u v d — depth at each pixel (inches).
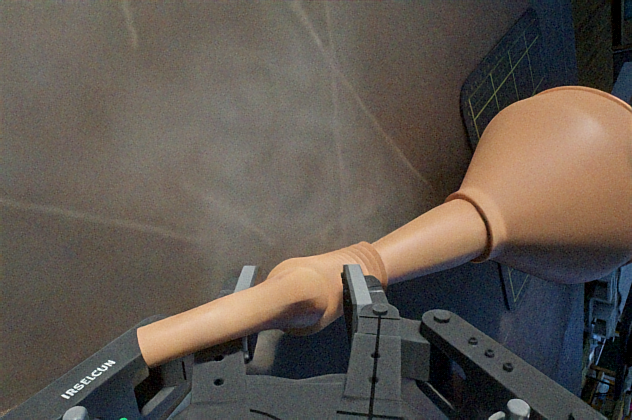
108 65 5.62
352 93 9.15
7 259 5.02
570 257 9.34
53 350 5.53
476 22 12.75
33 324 5.31
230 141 7.21
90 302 5.85
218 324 3.41
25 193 5.09
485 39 13.29
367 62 9.36
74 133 5.43
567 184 8.75
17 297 5.15
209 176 7.01
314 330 6.17
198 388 3.16
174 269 6.76
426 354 4.47
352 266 6.25
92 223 5.76
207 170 6.97
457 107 12.39
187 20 6.34
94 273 5.85
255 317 3.72
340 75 8.83
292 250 8.51
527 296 19.48
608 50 167.06
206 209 7.05
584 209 8.68
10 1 4.68
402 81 10.34
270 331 8.36
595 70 153.19
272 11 7.42
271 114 7.73
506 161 9.64
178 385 4.55
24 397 5.31
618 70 175.83
